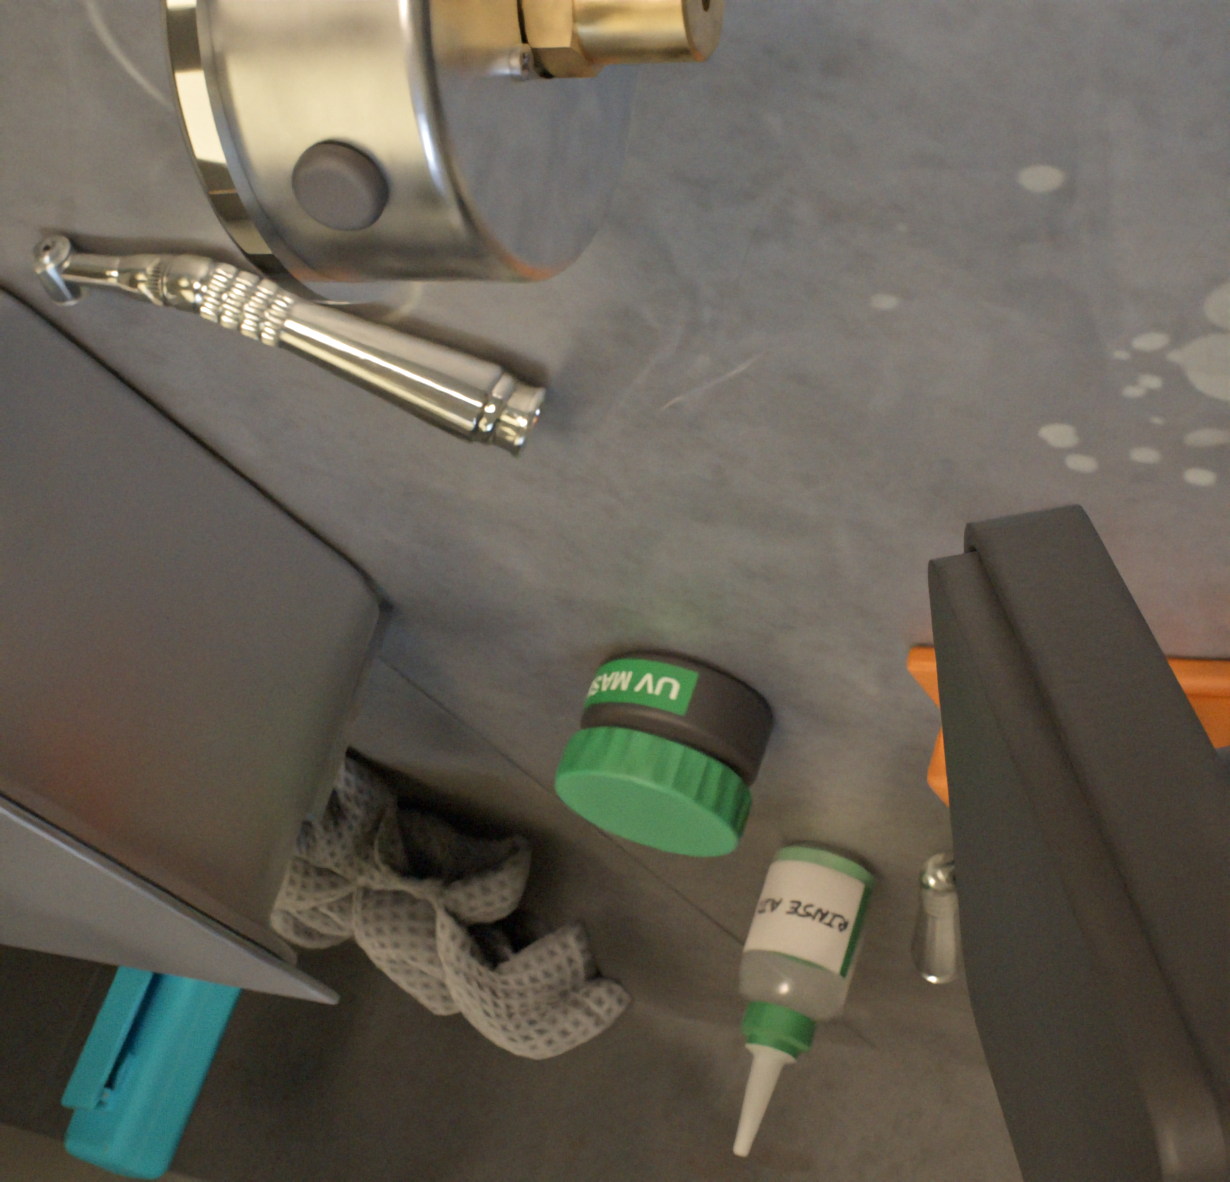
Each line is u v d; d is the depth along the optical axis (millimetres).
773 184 291
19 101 339
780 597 415
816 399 341
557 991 619
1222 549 340
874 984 650
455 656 508
